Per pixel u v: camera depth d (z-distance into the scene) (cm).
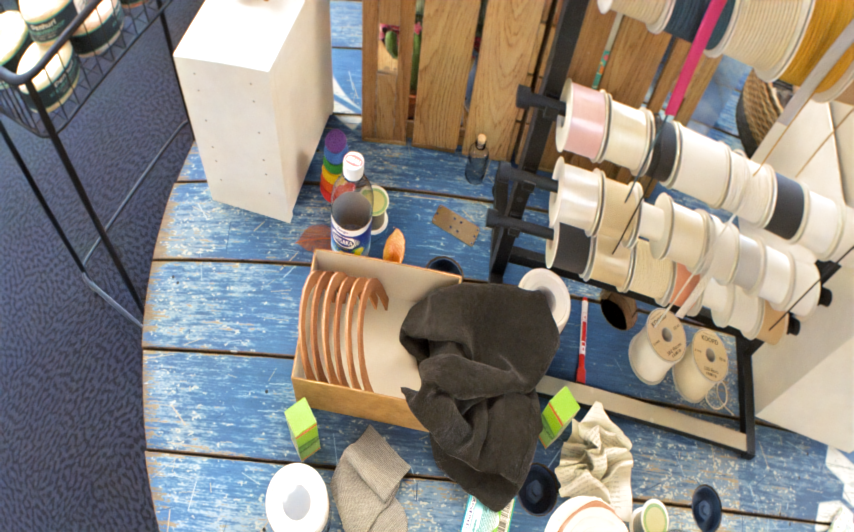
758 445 105.0
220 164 103.6
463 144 114.0
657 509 97.2
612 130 67.2
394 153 116.4
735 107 122.8
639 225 79.7
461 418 95.8
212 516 102.4
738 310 88.8
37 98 93.0
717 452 104.6
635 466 104.0
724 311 90.4
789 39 46.3
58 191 204.3
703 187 67.9
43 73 95.8
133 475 182.4
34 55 96.8
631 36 81.4
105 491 181.5
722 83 124.2
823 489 103.3
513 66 94.0
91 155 207.2
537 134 76.7
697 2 46.4
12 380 189.1
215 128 95.0
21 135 211.6
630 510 102.1
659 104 92.3
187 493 103.1
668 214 79.1
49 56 88.6
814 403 94.3
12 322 193.6
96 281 195.8
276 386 106.7
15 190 205.6
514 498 101.0
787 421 103.3
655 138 62.9
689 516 102.3
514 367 99.0
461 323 97.1
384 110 108.7
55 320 193.2
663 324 99.9
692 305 90.7
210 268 111.4
